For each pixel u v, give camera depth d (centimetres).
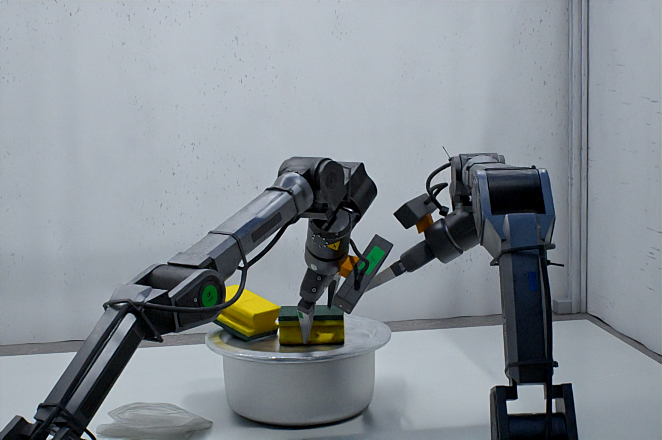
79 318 218.8
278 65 217.7
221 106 217.2
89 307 218.5
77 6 210.4
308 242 154.2
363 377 166.3
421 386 182.9
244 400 164.9
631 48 203.3
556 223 230.6
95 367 117.3
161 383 188.5
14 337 217.2
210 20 214.8
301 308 159.1
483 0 221.8
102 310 219.2
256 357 159.2
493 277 230.3
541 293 121.9
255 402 163.6
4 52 209.6
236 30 215.6
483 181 128.7
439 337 213.9
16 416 116.3
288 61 218.1
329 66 219.3
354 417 168.3
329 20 218.0
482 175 129.3
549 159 228.4
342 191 149.1
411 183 224.9
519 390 179.3
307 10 217.1
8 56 209.9
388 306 227.6
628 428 159.8
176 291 123.7
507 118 226.1
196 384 187.4
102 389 117.6
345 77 220.2
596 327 218.0
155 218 218.0
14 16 209.2
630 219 207.5
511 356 120.9
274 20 216.3
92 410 116.6
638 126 202.4
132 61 213.5
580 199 227.9
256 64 217.0
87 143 214.2
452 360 197.8
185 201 218.5
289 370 160.9
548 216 125.0
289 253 223.3
